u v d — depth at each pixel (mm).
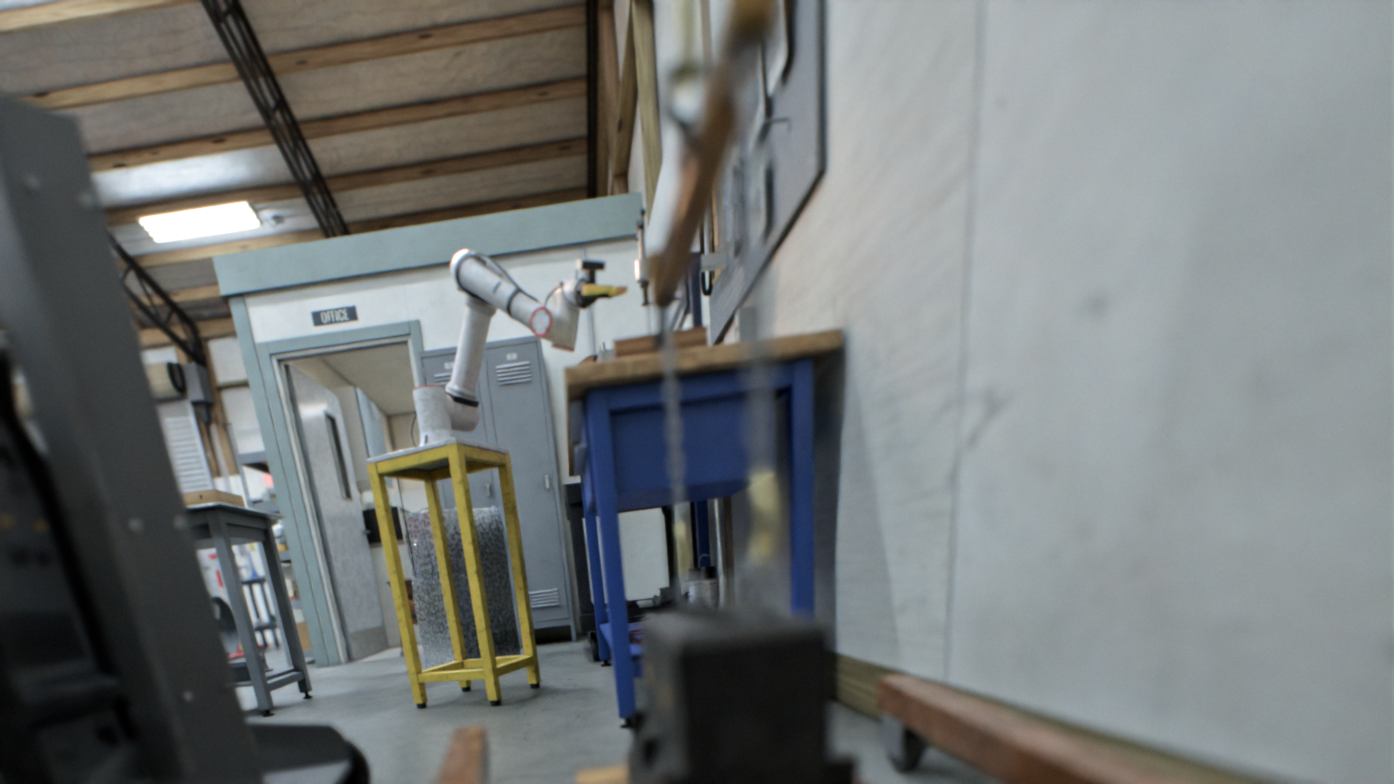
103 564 896
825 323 1618
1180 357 721
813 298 1672
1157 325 744
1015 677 1059
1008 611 1057
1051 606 960
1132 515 805
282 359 4369
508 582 3632
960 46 1016
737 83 529
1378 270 543
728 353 1516
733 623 671
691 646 671
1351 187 554
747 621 671
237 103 6046
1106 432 829
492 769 1606
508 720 2161
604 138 6160
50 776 938
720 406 1639
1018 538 1014
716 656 674
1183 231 702
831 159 1486
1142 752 834
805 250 1687
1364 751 592
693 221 728
